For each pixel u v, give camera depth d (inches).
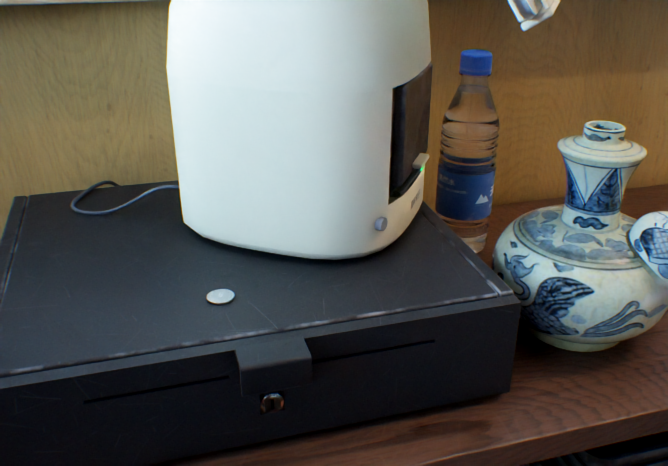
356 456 21.23
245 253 24.48
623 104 38.02
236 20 20.88
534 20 19.28
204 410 20.12
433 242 25.34
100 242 25.16
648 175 40.70
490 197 32.07
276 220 23.27
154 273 23.18
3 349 19.33
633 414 23.02
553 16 34.52
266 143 22.14
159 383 19.28
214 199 23.82
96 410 19.07
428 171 36.29
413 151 24.53
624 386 24.30
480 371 22.65
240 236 24.04
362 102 21.24
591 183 24.12
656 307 24.16
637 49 36.76
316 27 20.36
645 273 23.84
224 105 22.07
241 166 22.82
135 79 30.08
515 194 38.53
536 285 24.42
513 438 21.97
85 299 21.69
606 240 24.54
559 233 25.07
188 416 20.05
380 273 23.28
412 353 21.47
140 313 21.00
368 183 22.52
